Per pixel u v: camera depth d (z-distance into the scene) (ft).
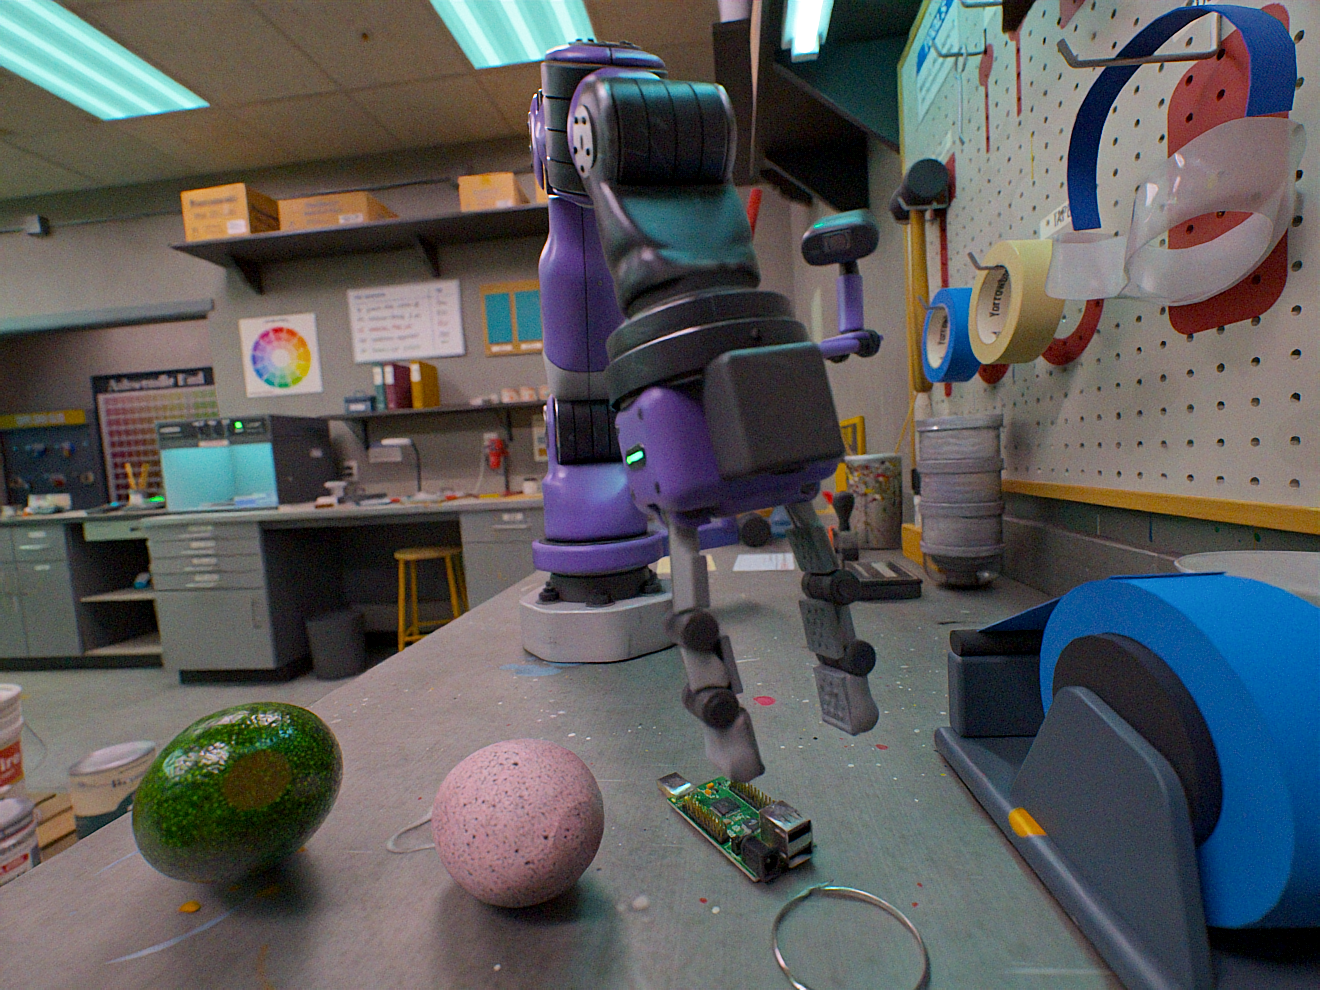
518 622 2.035
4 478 19.102
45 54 7.600
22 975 0.660
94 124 9.103
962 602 1.964
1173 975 0.527
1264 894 0.474
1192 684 0.533
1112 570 1.636
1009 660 0.951
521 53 8.087
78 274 11.184
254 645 9.216
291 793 0.699
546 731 1.190
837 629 0.646
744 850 0.755
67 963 0.673
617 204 0.600
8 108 8.623
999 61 2.105
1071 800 0.665
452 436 10.613
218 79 8.263
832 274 6.127
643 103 0.585
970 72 2.349
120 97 8.517
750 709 1.237
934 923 0.659
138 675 10.247
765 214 9.726
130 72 8.018
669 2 7.335
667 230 0.597
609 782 0.987
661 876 0.758
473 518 8.660
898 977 0.595
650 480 0.587
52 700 9.255
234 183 10.701
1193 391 1.304
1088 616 0.676
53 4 6.830
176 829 0.652
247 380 10.953
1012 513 2.387
